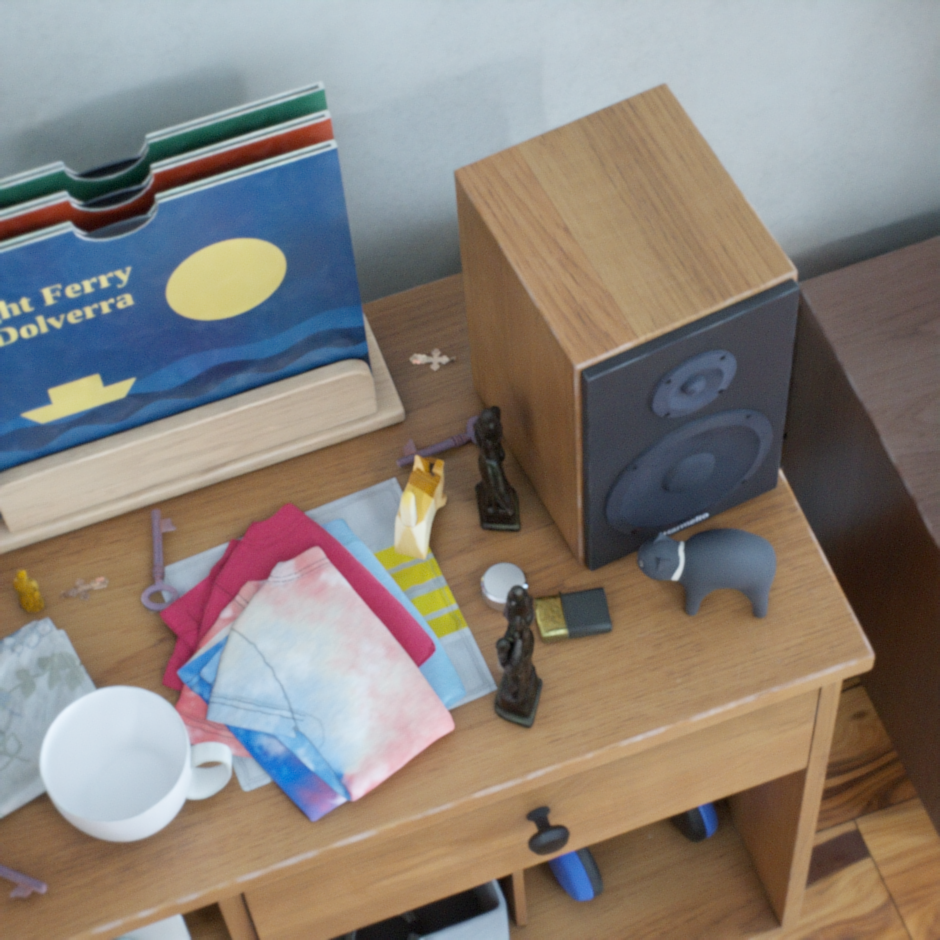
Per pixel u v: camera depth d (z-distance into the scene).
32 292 1.683
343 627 1.813
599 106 2.019
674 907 2.371
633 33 1.956
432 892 1.968
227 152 1.674
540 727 1.804
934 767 2.326
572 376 1.644
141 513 1.914
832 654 1.823
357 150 1.956
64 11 1.718
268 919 1.896
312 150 1.670
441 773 1.789
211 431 1.869
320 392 1.877
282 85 1.861
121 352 1.775
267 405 1.867
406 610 1.834
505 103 1.973
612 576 1.865
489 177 1.714
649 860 2.397
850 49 2.075
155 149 1.686
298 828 1.772
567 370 1.650
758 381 1.737
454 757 1.795
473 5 1.862
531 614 1.710
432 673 1.815
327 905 1.914
